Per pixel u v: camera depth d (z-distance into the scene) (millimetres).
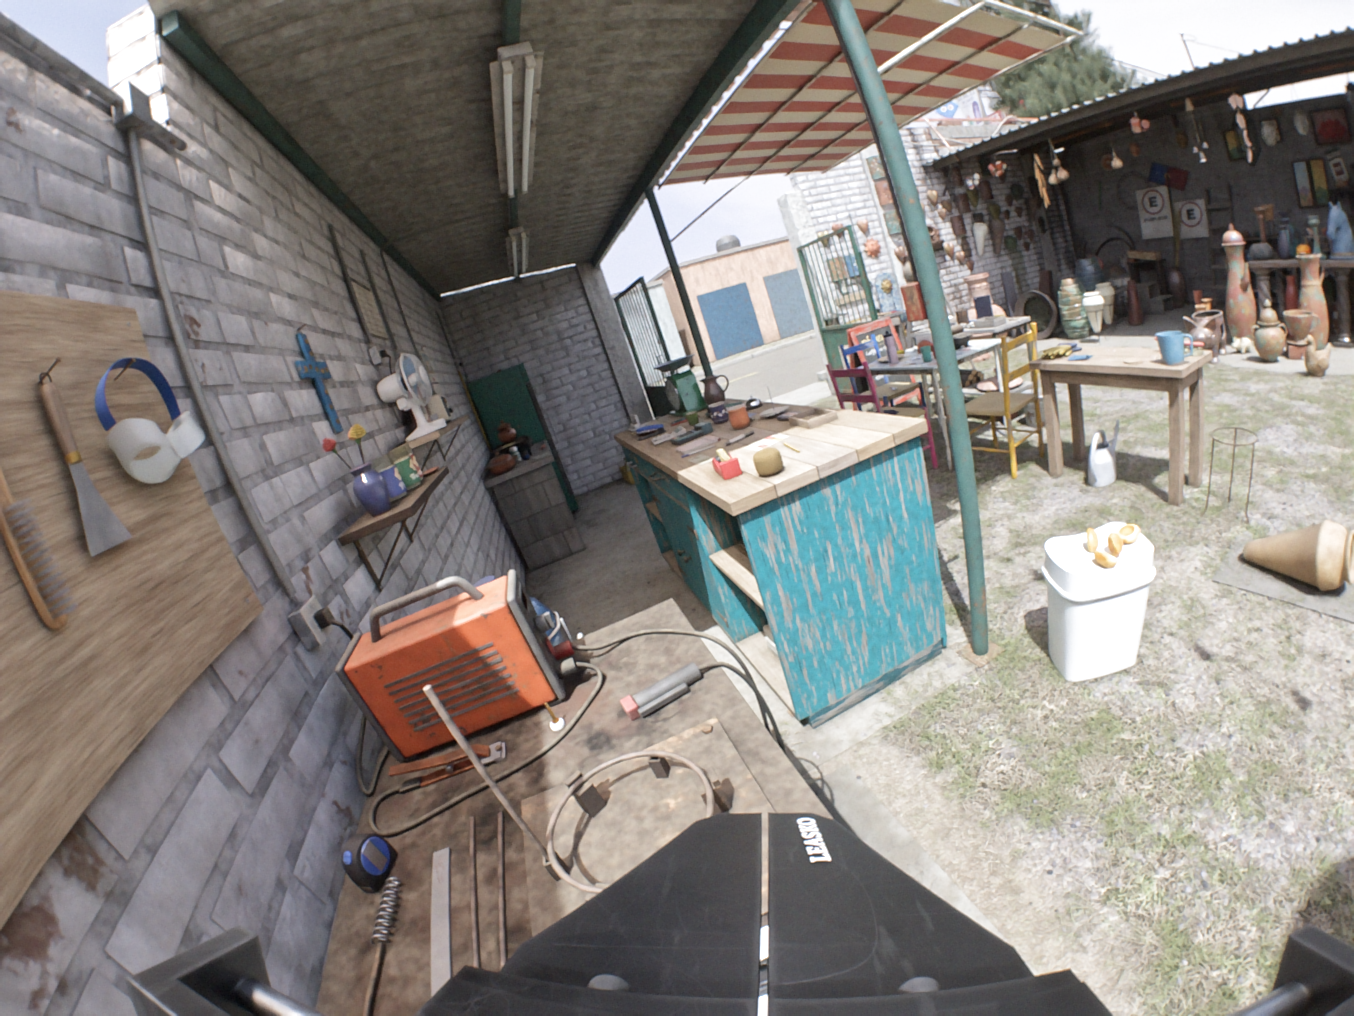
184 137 707
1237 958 500
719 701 740
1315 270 2464
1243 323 3320
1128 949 666
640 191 3009
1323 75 2257
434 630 758
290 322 1176
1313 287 2528
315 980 410
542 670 826
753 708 1873
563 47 1375
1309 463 1685
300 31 859
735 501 1370
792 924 64
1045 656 1565
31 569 270
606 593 3209
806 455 1538
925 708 1576
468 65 1348
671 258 3059
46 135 316
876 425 1601
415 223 2659
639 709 748
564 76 1577
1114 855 875
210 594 564
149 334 574
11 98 234
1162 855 806
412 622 816
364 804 707
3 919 117
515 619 793
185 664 467
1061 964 716
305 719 701
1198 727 1037
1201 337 3246
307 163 1457
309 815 593
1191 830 813
